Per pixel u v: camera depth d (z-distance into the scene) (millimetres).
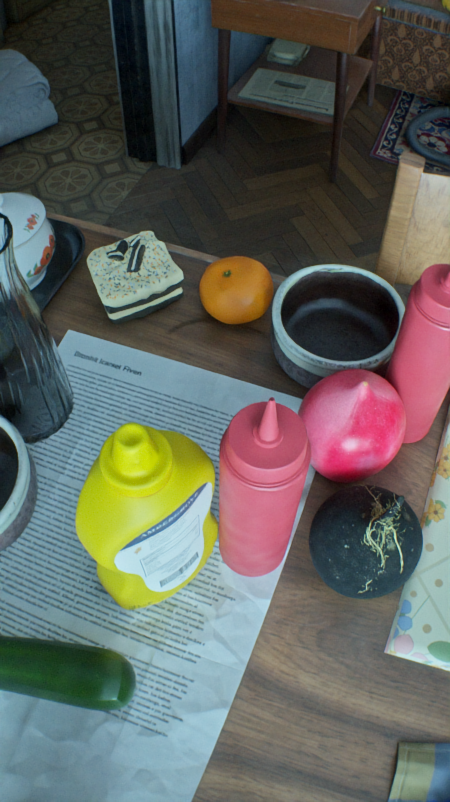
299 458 362
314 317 622
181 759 422
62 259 688
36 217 609
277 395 590
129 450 344
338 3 1456
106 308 614
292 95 1835
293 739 429
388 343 597
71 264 681
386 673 453
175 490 373
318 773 414
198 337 628
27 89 1961
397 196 656
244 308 604
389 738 425
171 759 422
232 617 482
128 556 397
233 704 446
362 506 448
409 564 443
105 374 606
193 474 386
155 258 633
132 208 1853
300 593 492
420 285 433
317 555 458
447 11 1821
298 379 565
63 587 497
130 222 1820
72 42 2523
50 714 441
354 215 1823
